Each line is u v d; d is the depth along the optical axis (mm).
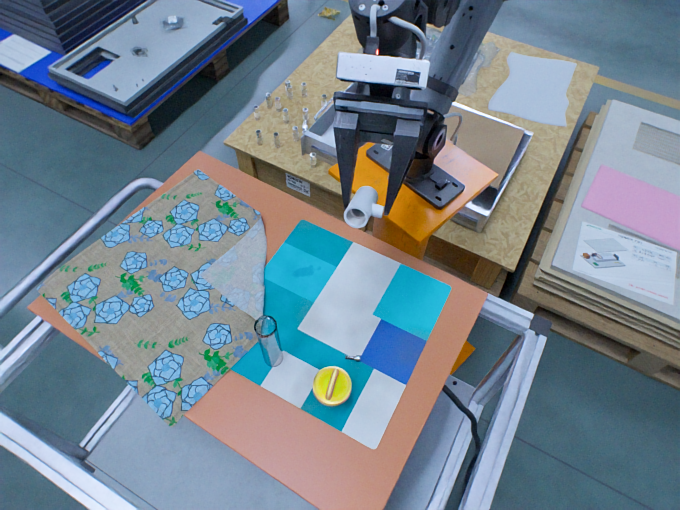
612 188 1700
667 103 2365
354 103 518
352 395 675
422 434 1010
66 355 1574
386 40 494
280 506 761
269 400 671
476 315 753
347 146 517
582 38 2657
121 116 1993
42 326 731
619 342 1633
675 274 1511
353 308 751
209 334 719
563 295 1570
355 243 819
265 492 771
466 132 1646
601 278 1492
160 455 797
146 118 2047
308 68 1964
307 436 645
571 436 1475
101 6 2237
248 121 1780
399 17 472
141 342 712
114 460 791
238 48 2524
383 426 653
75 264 783
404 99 510
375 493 609
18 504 1335
